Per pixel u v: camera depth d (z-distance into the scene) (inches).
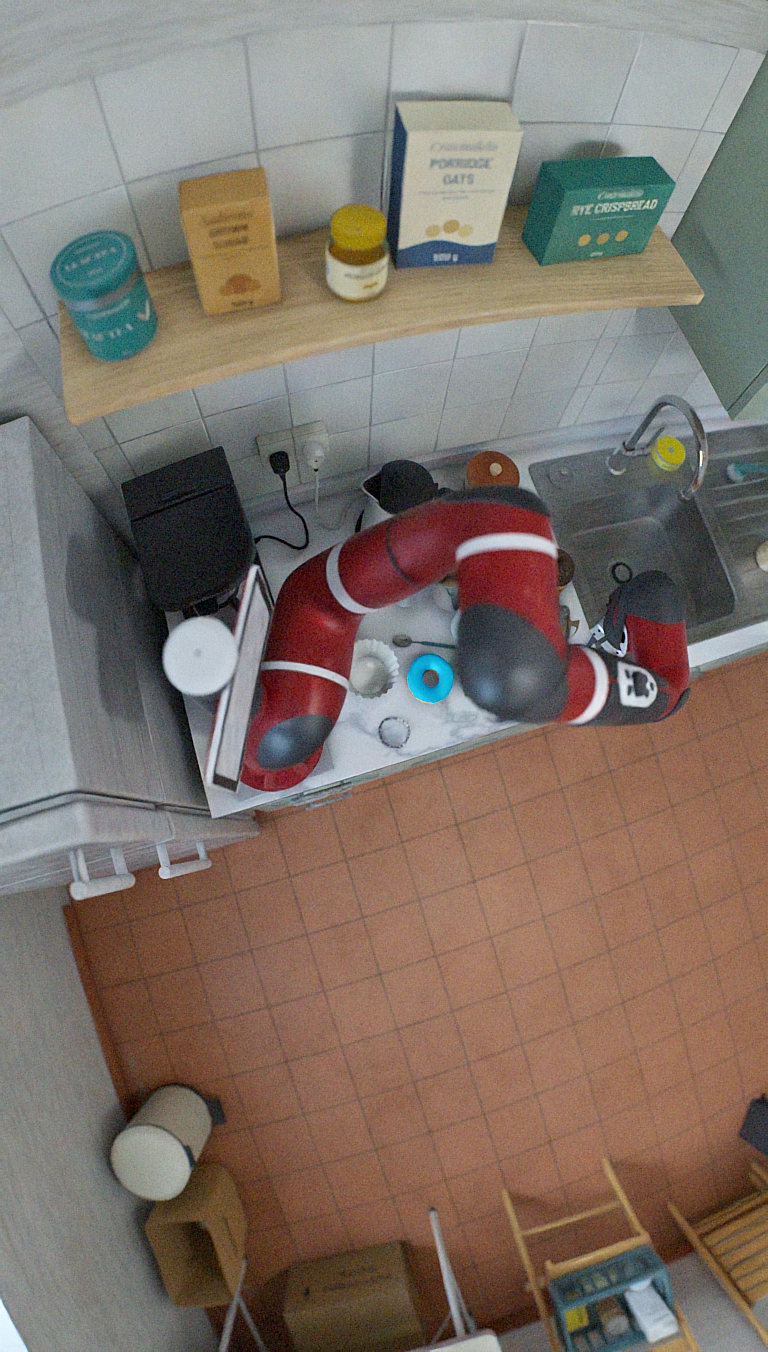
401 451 51.08
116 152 19.64
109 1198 59.18
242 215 20.64
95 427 35.90
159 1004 77.70
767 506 56.67
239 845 82.38
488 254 26.42
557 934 82.55
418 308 26.24
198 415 38.58
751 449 57.65
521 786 86.01
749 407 33.06
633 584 35.76
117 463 40.21
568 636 52.13
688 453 56.79
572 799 86.08
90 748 30.29
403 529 27.83
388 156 23.93
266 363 25.78
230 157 21.84
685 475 56.26
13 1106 50.24
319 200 25.49
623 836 85.52
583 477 55.35
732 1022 81.24
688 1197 75.77
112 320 22.45
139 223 23.49
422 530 26.80
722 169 26.29
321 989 79.52
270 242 22.30
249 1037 77.69
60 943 72.67
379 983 80.10
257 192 20.15
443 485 54.36
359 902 81.95
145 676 45.09
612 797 86.45
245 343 25.37
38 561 29.13
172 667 25.26
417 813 84.55
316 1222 73.03
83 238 21.01
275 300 25.59
